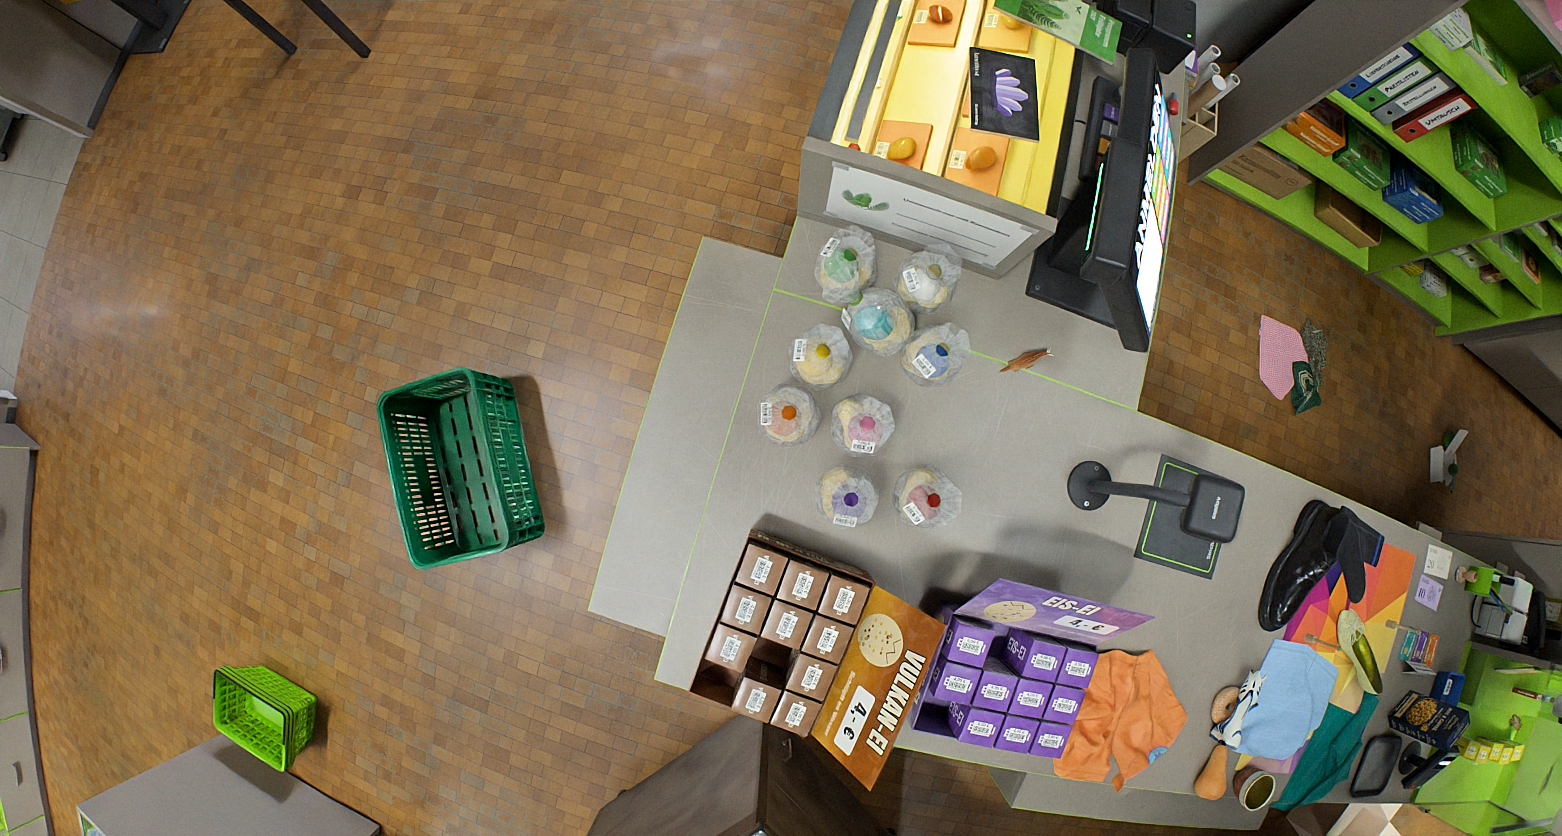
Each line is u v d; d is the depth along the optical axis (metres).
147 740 2.003
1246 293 2.054
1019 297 1.084
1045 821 2.005
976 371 1.081
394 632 2.023
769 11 2.079
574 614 2.026
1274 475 1.076
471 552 1.753
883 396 1.080
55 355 2.051
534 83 2.073
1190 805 1.301
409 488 1.808
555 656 2.022
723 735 1.831
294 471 2.037
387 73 2.077
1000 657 1.065
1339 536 0.997
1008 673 0.968
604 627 2.025
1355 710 1.061
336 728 2.012
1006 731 0.950
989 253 0.977
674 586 1.317
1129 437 1.078
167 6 2.082
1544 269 1.384
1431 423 2.042
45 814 1.936
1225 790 1.059
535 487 2.030
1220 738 0.997
